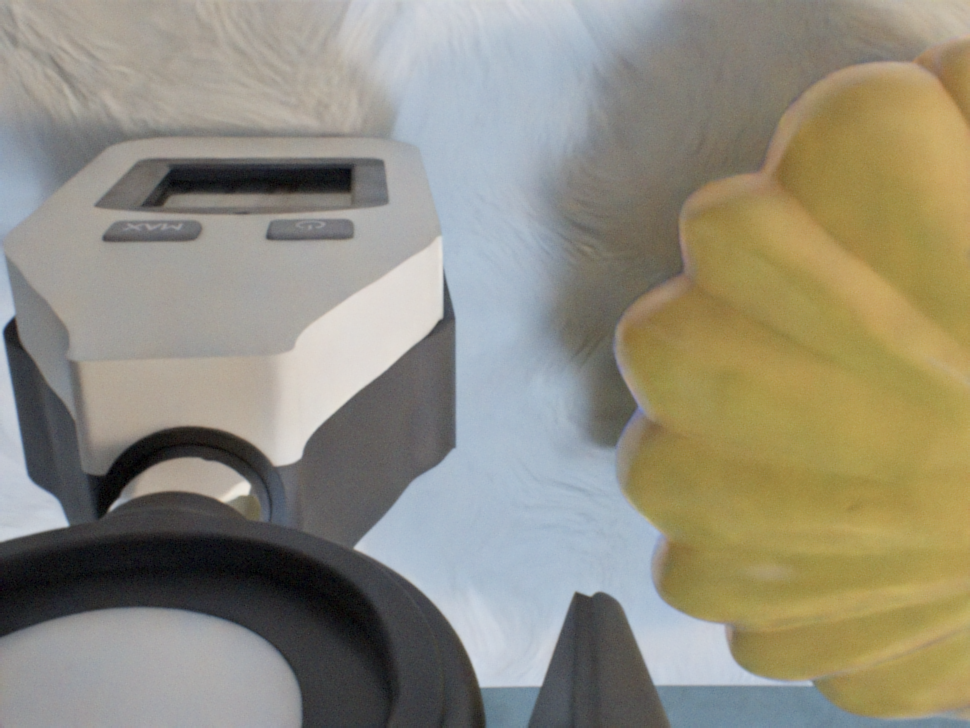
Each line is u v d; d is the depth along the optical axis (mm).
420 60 184
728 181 163
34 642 60
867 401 154
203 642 61
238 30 179
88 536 72
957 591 161
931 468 152
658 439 172
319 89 184
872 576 164
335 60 182
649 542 227
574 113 190
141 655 58
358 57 182
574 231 198
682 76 190
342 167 165
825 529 161
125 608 65
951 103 154
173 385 90
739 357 159
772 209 157
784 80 192
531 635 232
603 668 55
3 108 180
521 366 208
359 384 109
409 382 122
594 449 217
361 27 181
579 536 224
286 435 93
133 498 82
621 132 192
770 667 189
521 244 198
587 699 52
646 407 172
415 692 58
